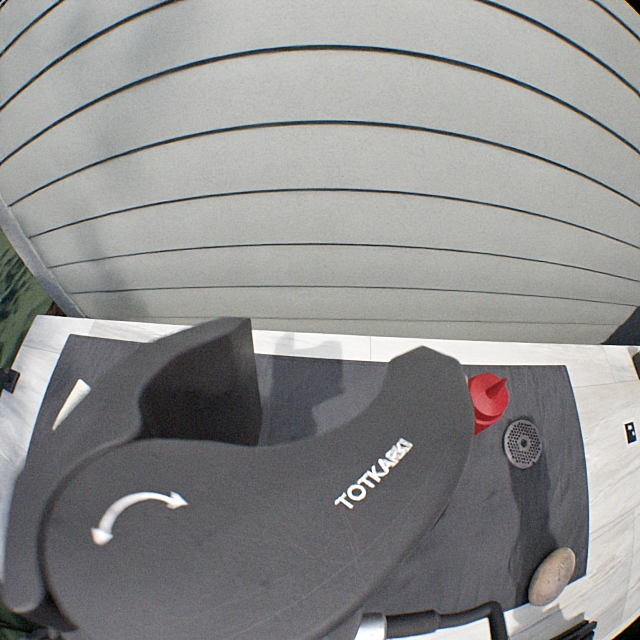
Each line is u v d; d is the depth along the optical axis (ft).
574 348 1.492
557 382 1.365
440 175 1.278
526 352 1.511
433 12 0.599
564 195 1.185
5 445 1.135
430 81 0.888
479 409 0.775
